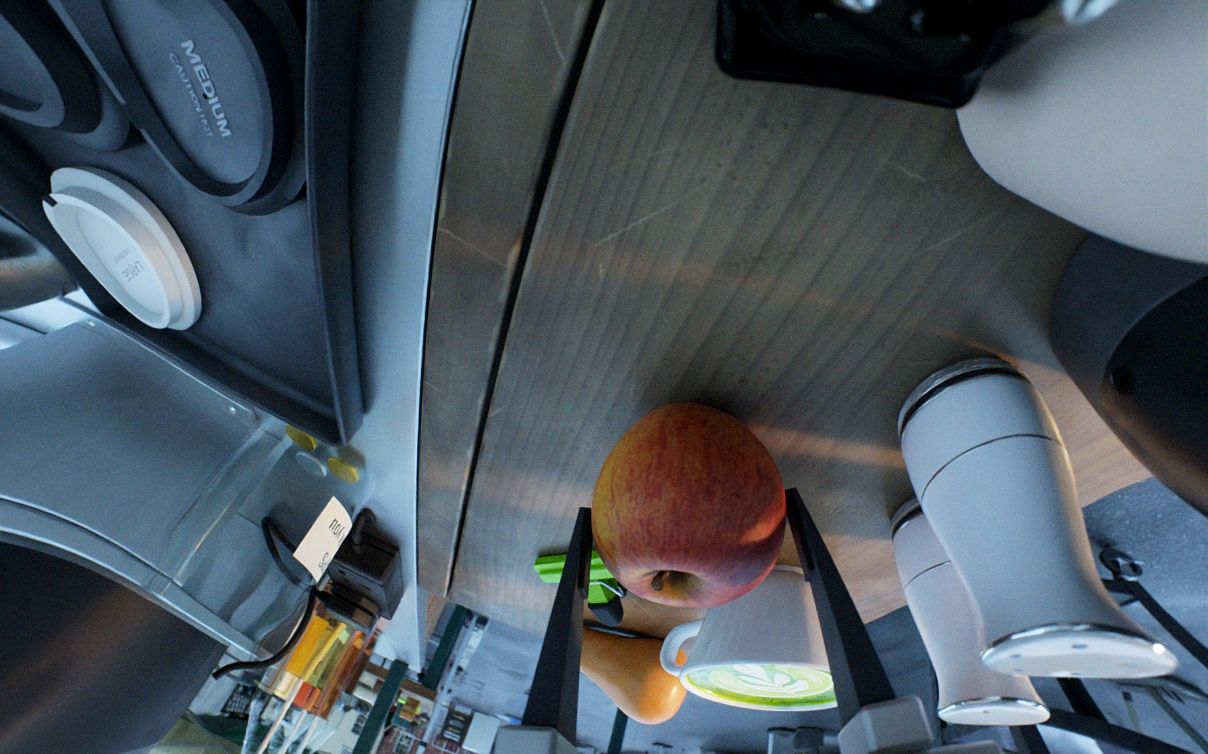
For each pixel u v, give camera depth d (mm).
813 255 124
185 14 97
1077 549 83
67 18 101
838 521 200
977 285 115
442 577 373
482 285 159
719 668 208
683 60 99
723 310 144
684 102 106
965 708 114
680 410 151
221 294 194
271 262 171
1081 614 73
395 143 130
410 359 195
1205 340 68
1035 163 64
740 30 60
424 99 119
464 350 183
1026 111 60
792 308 137
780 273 131
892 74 57
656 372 167
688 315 148
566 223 137
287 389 230
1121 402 84
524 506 254
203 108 115
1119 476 142
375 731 711
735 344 151
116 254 179
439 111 121
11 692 186
